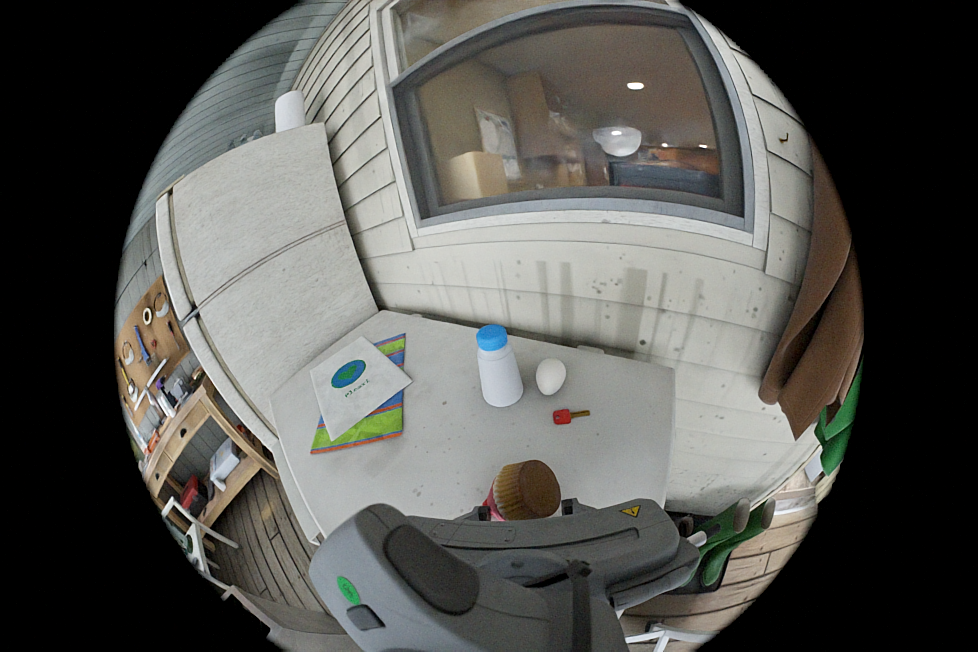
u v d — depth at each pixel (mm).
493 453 262
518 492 155
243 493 765
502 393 309
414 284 695
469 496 218
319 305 613
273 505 776
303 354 584
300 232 506
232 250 329
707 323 290
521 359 401
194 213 173
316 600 327
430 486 234
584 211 333
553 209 363
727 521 266
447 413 329
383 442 297
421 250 596
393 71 306
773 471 217
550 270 426
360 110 404
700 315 289
